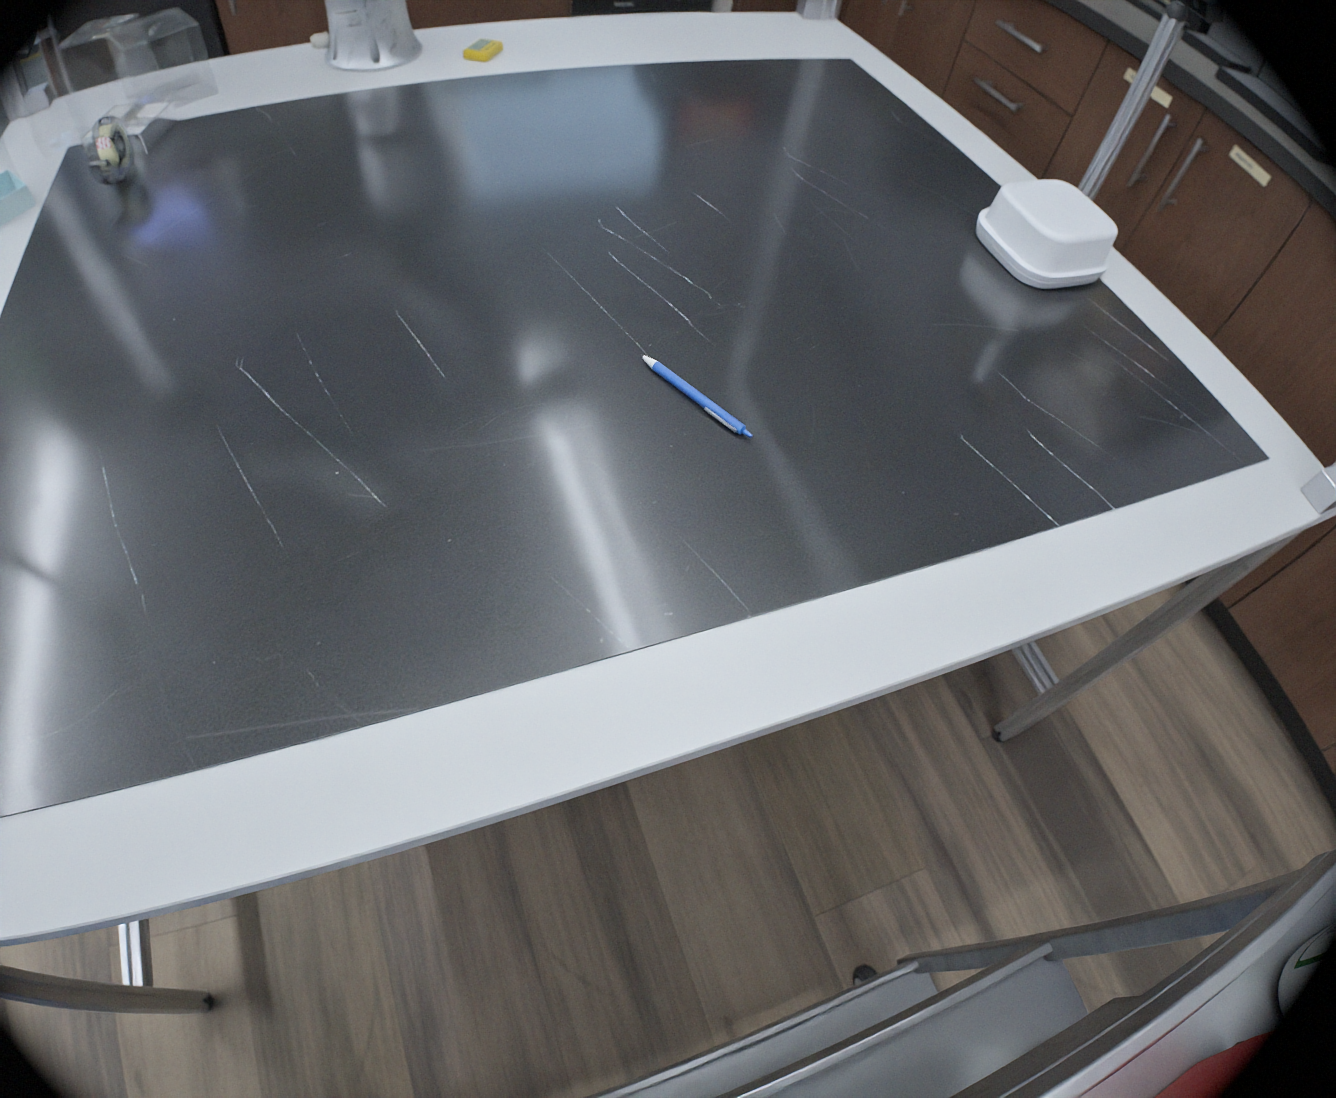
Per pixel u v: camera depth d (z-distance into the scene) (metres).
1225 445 0.679
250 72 0.999
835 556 0.560
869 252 0.806
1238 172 1.146
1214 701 1.399
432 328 0.675
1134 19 1.312
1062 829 1.231
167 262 0.713
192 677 0.463
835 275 0.773
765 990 1.062
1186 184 1.262
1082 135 1.460
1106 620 1.495
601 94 0.990
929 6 1.759
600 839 1.175
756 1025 1.033
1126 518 0.612
